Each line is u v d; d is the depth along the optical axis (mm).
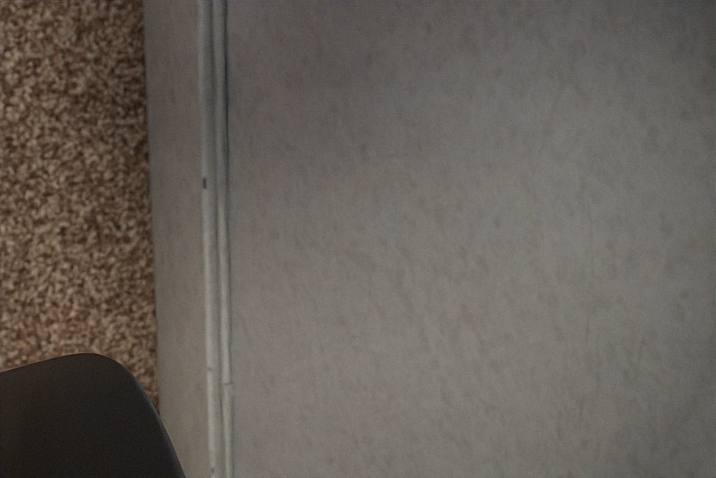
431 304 709
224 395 901
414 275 716
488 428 691
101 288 926
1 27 839
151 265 937
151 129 897
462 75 653
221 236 864
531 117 620
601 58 578
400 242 721
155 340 957
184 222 885
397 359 744
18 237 888
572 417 638
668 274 571
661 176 564
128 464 125
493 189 651
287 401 851
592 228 602
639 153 571
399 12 682
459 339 696
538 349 648
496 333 671
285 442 863
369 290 753
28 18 845
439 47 663
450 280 692
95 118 885
